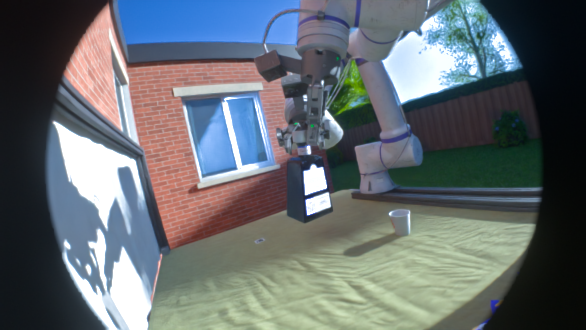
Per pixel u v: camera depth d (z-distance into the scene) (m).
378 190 1.200
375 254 0.656
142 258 0.700
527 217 0.567
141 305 0.535
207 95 3.729
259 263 0.773
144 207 0.984
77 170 0.383
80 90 1.003
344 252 0.717
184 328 0.479
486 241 0.544
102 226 0.446
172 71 3.382
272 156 4.236
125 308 0.420
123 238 0.561
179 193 3.344
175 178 3.330
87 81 1.141
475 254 0.507
